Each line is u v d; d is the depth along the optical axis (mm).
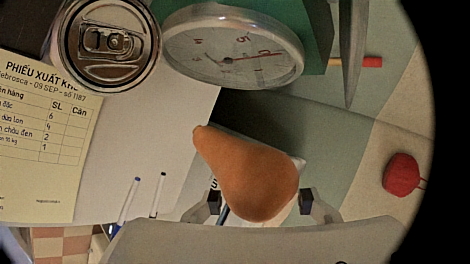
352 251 73
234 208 139
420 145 554
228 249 98
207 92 343
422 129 501
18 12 119
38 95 161
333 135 866
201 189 596
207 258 95
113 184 264
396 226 72
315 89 782
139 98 253
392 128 668
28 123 160
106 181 254
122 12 80
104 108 223
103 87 87
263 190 124
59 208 207
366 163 730
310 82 730
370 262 62
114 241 109
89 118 210
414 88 338
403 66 302
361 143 764
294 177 131
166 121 299
